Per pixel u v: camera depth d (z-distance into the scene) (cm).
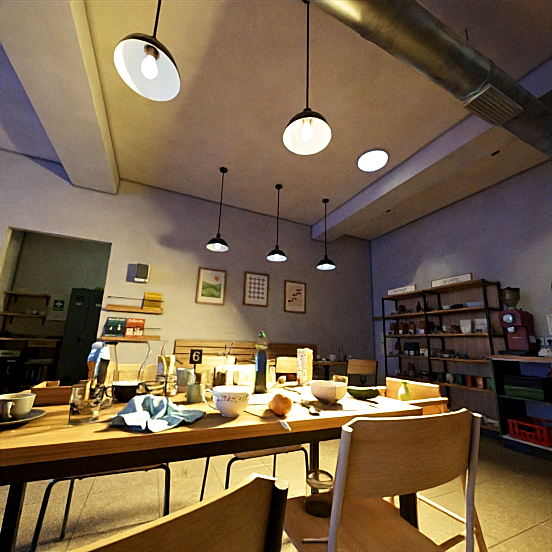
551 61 196.4
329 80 219.6
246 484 27.1
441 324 388.1
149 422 63.6
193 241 392.2
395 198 343.2
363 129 267.9
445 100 233.6
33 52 181.6
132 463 61.8
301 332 442.7
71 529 131.9
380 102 237.7
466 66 156.9
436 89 224.0
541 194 303.4
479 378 314.1
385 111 246.6
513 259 320.6
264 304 421.8
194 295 379.6
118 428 64.2
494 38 186.0
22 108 257.4
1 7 157.2
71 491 127.2
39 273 477.8
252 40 192.6
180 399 98.1
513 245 322.2
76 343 445.3
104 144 266.3
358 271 519.0
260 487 28.6
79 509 147.4
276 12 175.8
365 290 518.3
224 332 388.7
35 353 457.0
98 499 157.2
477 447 65.1
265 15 177.6
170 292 366.7
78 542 123.8
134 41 109.1
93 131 249.4
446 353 355.0
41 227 317.9
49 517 140.1
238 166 331.0
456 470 62.4
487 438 292.3
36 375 432.9
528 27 179.0
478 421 65.1
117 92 237.1
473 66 157.9
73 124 242.1
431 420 57.0
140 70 119.1
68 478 98.8
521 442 253.3
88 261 512.6
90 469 58.4
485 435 300.1
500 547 130.1
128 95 239.6
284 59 204.6
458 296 372.9
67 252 500.9
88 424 66.3
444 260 398.5
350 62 205.1
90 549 18.0
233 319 397.7
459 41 150.0
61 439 56.1
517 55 196.2
